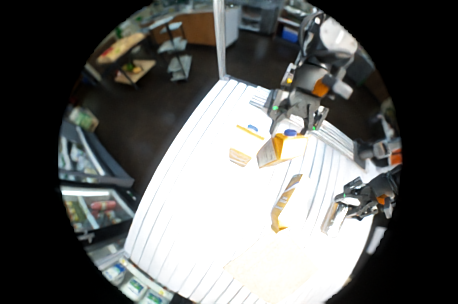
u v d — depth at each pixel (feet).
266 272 0.988
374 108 5.549
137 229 1.116
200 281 0.981
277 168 1.347
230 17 4.125
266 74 5.486
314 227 1.139
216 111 1.561
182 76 4.954
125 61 6.885
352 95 5.581
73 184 1.232
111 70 6.743
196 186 1.288
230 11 3.708
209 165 1.355
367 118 5.054
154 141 4.376
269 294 0.873
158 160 4.156
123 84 5.661
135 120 4.700
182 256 1.086
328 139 1.356
